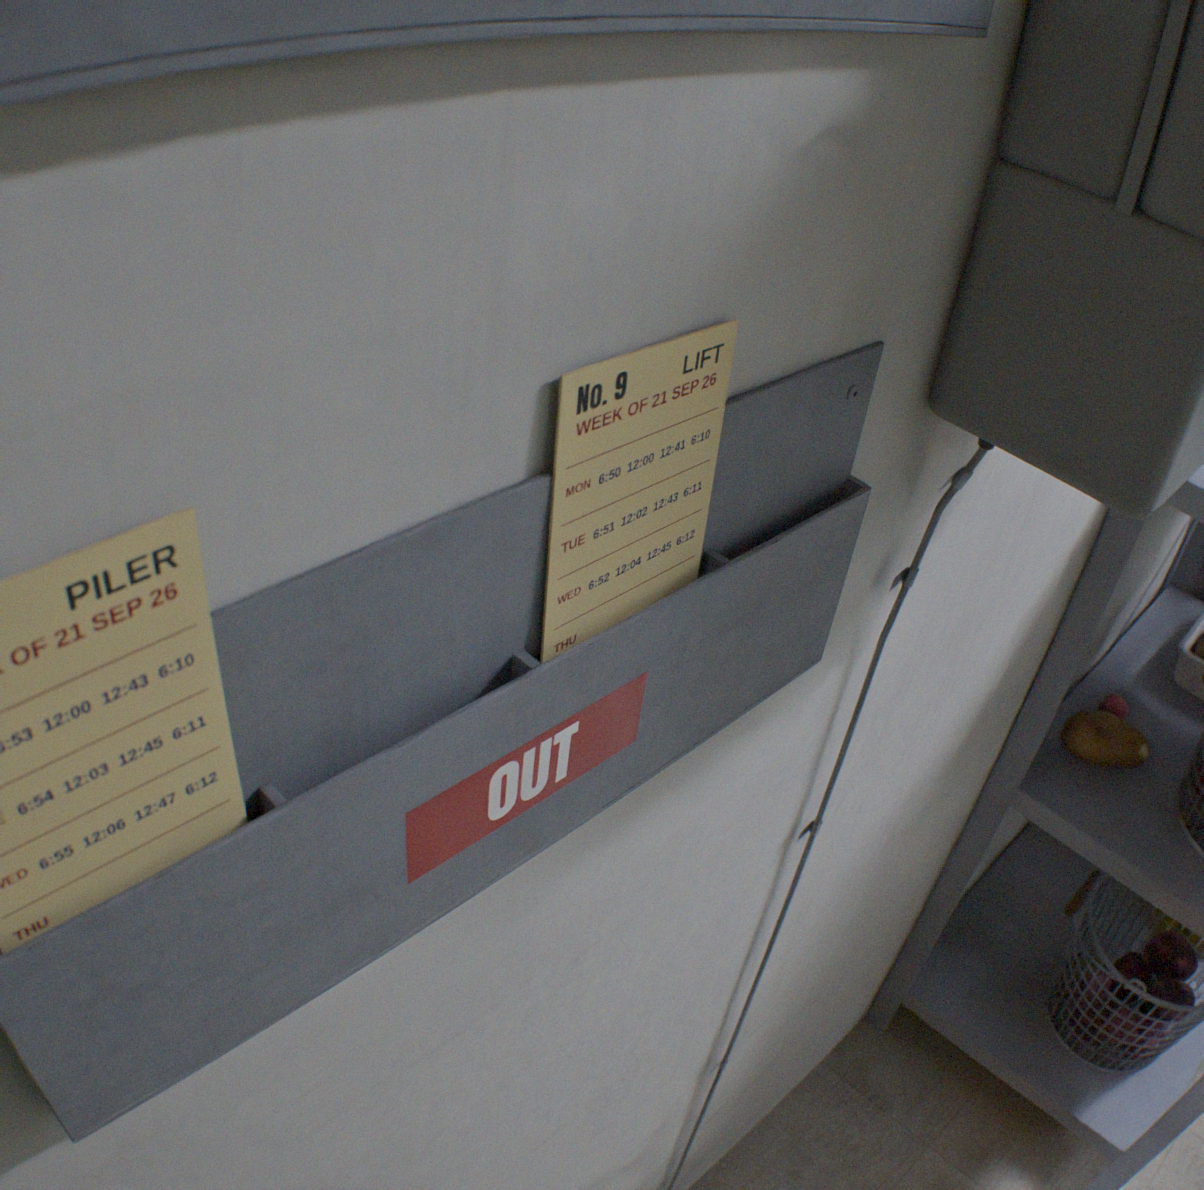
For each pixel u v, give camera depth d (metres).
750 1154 1.357
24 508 0.225
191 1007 0.331
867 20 0.323
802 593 0.509
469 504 0.332
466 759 0.375
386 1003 0.460
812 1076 1.462
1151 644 1.447
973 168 0.459
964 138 0.439
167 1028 0.327
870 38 0.356
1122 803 1.189
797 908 0.884
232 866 0.312
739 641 0.486
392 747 0.343
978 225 0.479
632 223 0.322
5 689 0.237
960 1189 1.325
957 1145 1.381
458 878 0.413
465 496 0.332
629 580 0.411
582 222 0.306
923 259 0.467
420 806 0.368
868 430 0.513
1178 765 1.250
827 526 0.492
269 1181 0.471
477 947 0.495
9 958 0.262
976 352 0.504
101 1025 0.302
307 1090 0.450
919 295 0.482
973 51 0.409
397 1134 0.546
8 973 0.263
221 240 0.228
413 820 0.370
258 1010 0.360
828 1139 1.382
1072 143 0.427
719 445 0.415
